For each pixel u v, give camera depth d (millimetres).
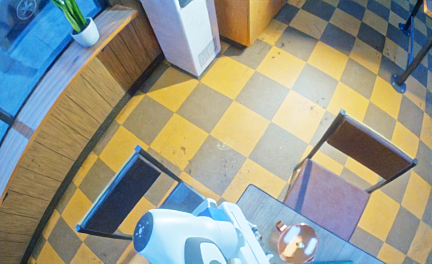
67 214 1603
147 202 1582
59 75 1084
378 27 1904
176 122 1766
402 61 1736
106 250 1481
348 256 673
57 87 1056
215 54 1887
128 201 883
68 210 1614
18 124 1020
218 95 1803
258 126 1683
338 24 1948
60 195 1632
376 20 1941
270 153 1606
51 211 1596
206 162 1637
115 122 1831
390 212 1323
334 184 1039
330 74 1764
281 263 706
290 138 1625
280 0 1823
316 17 1998
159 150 1705
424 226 1205
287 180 1528
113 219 858
